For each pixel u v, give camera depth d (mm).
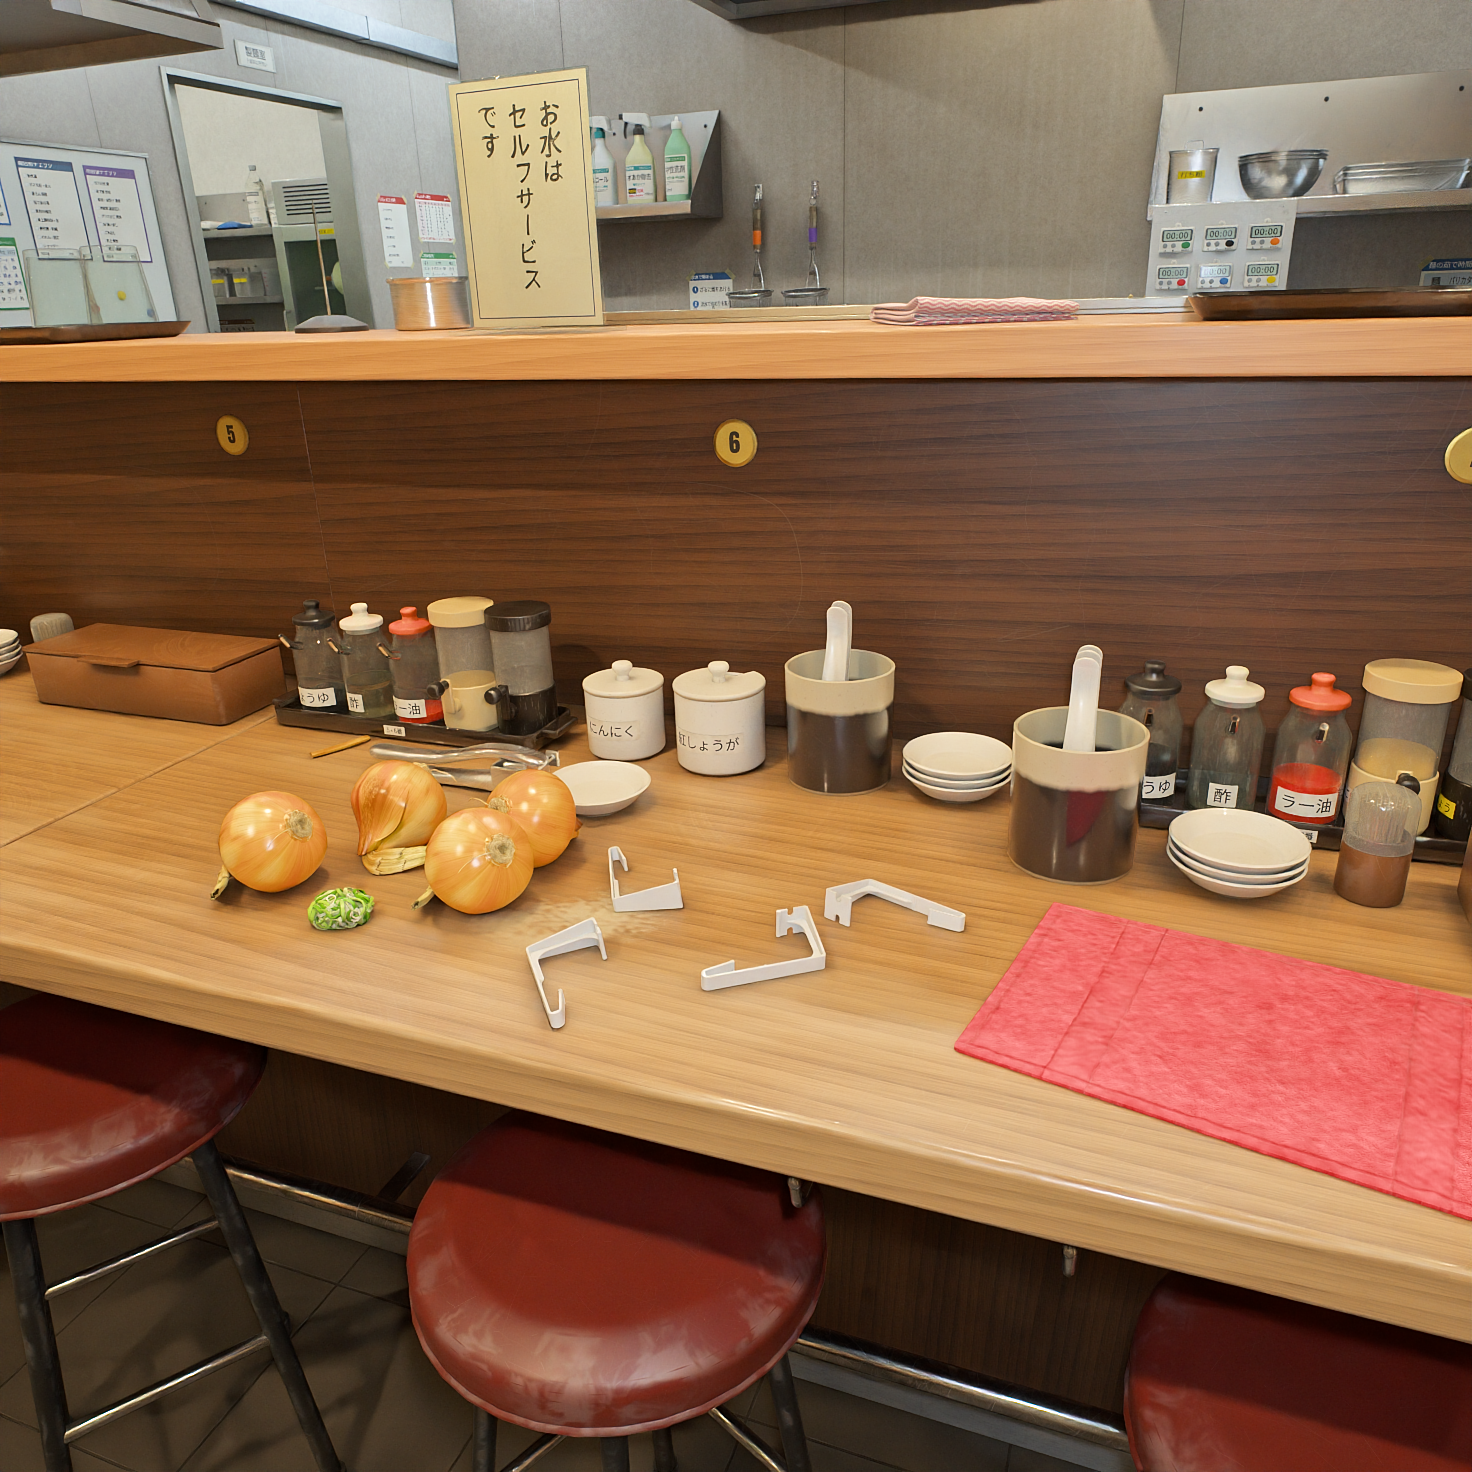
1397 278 2996
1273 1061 608
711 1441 1333
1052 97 3127
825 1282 1338
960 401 933
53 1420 1097
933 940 734
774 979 698
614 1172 929
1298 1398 725
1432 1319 491
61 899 821
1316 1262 501
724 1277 829
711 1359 787
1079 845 782
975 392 926
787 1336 836
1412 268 2977
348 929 769
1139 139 3090
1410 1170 531
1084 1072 604
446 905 796
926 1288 1286
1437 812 840
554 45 3552
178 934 770
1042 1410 1117
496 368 930
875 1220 1277
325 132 4931
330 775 1021
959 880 806
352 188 4980
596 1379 772
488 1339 799
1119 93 3069
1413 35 2809
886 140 3313
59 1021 1152
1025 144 3191
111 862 874
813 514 1011
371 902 780
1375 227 2974
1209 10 2935
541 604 1063
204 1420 1379
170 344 1038
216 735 1125
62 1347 1482
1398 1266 488
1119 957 705
